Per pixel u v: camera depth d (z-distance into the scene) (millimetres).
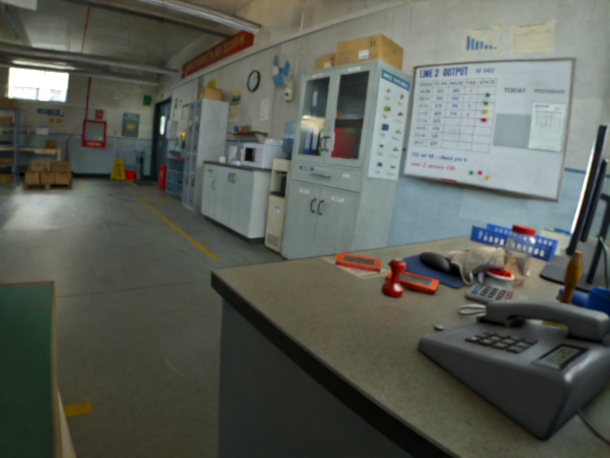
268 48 4002
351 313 496
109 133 8317
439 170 2263
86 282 2041
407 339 428
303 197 2847
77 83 7422
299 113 2850
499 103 1864
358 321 471
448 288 654
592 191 573
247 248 3404
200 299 2087
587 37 1387
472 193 2084
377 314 501
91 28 5370
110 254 2655
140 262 2582
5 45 4307
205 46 5757
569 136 1540
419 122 2370
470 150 2061
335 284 614
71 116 7555
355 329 445
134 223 3839
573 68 1453
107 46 6582
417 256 883
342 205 2476
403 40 2429
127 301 1893
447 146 2199
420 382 332
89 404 1026
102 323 1596
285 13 3699
